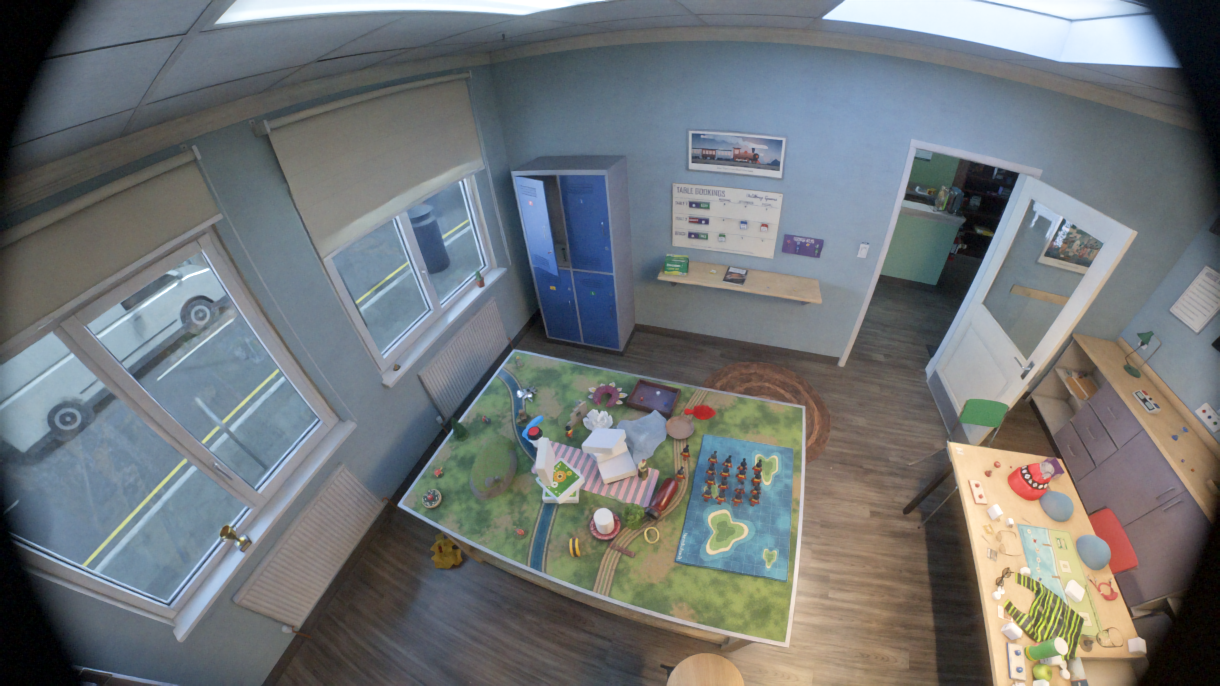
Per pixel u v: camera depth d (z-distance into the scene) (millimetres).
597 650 1747
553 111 2752
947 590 1637
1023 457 1519
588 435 1899
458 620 1883
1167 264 1401
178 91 610
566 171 2591
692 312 3556
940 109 1741
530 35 1849
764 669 1561
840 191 2375
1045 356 1565
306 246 1645
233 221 1246
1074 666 715
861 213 2405
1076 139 1392
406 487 2615
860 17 1199
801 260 2831
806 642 1630
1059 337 1463
